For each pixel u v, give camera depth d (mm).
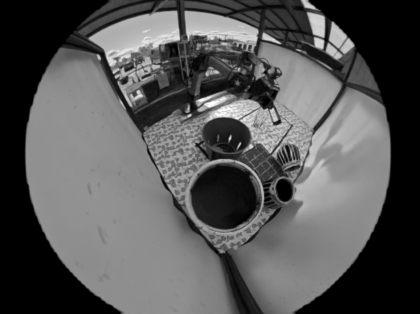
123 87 3757
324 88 379
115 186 134
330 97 368
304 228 158
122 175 168
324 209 141
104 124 177
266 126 705
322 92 421
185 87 2603
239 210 383
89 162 86
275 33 3931
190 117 707
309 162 475
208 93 2336
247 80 354
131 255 59
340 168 151
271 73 391
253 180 300
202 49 1865
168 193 431
